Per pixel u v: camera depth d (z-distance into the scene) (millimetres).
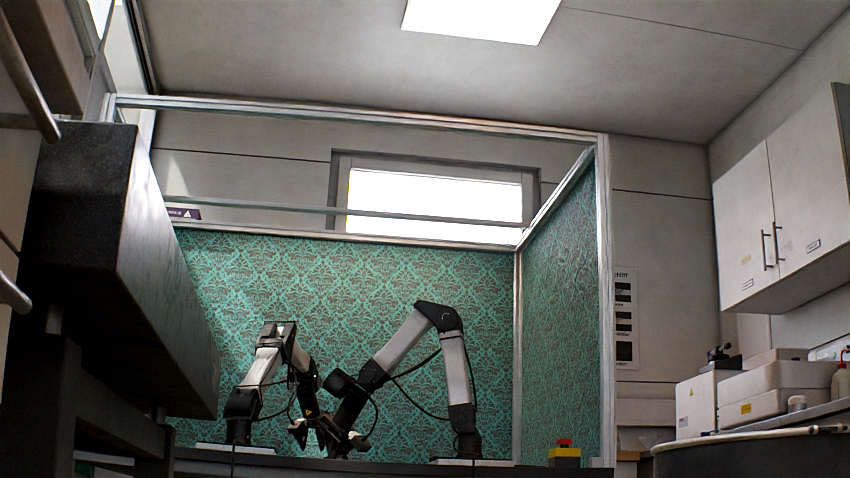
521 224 3205
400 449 3119
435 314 2307
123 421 1006
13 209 554
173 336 940
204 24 3695
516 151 4503
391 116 2368
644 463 3534
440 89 4241
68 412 704
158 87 4201
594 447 2323
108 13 2957
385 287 3303
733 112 4316
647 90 4155
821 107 2969
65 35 541
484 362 3266
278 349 2344
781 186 3245
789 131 3202
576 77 4073
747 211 3519
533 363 3087
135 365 1007
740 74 3942
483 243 3383
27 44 516
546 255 3031
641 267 4418
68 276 633
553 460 2196
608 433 2182
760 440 1315
